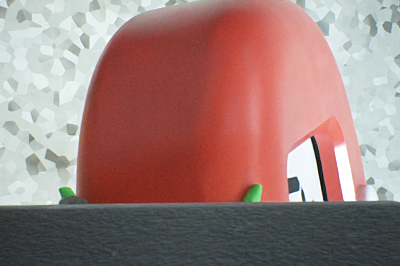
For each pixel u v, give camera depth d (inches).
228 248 2.41
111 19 11.01
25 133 10.71
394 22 11.84
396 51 11.82
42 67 10.80
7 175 10.64
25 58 10.76
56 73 10.83
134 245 2.43
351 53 11.68
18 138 10.69
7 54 10.72
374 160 11.67
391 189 11.70
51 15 10.86
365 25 11.74
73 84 10.87
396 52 11.82
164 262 2.35
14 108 10.70
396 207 2.61
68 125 10.83
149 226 2.53
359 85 11.68
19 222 2.57
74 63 10.88
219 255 2.37
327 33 11.62
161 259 2.36
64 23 10.88
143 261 2.35
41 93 10.78
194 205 2.66
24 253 2.41
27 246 2.44
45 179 10.73
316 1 11.61
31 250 2.42
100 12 10.99
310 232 2.48
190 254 2.38
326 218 2.55
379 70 11.75
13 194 10.64
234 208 2.62
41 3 10.84
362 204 2.64
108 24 11.00
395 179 11.72
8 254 2.40
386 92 11.76
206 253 2.39
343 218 2.55
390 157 11.72
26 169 10.69
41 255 2.39
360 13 11.74
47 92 10.79
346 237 2.45
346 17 11.69
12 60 10.72
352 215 2.57
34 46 10.79
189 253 2.39
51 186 10.74
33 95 10.76
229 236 2.47
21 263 2.36
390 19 11.83
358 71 11.69
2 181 10.62
